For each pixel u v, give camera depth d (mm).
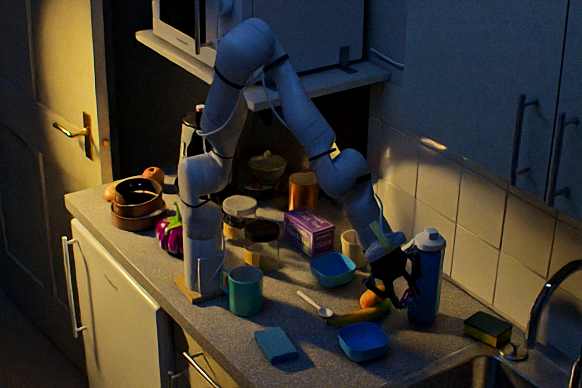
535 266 2223
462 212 2396
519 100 1665
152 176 2877
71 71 3012
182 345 2500
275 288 2452
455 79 1856
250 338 2266
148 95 3769
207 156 2299
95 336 2954
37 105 3248
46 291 3656
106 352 2904
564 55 1610
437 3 1844
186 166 2270
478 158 1856
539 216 2175
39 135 3302
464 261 2434
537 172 1732
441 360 2189
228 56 1958
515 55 1707
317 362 2189
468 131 1862
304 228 2571
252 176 2990
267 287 2456
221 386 2361
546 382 2116
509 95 1745
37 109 3257
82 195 2871
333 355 2212
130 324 2666
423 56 1917
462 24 1801
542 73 1663
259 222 2526
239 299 2320
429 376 2141
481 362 2215
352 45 2504
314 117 1997
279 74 2011
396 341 2260
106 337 2868
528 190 1763
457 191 2394
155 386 2626
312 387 2111
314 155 2010
